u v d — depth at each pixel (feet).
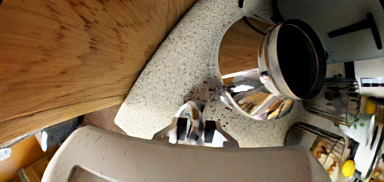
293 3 0.340
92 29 0.191
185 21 0.538
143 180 0.176
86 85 0.279
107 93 0.414
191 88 0.572
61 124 2.656
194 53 0.555
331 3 0.165
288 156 0.229
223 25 0.536
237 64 0.384
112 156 0.207
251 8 0.518
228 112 0.580
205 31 0.542
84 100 0.301
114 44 0.293
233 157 0.238
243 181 0.185
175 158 0.229
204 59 0.557
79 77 0.236
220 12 0.528
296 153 0.233
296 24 0.259
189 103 0.494
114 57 0.331
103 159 0.194
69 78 0.204
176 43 0.551
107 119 3.742
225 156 0.241
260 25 0.343
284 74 0.552
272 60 0.269
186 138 0.406
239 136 0.592
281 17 0.468
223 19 0.532
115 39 0.283
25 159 1.442
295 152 0.237
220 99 0.574
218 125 0.393
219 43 0.438
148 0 0.279
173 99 0.579
